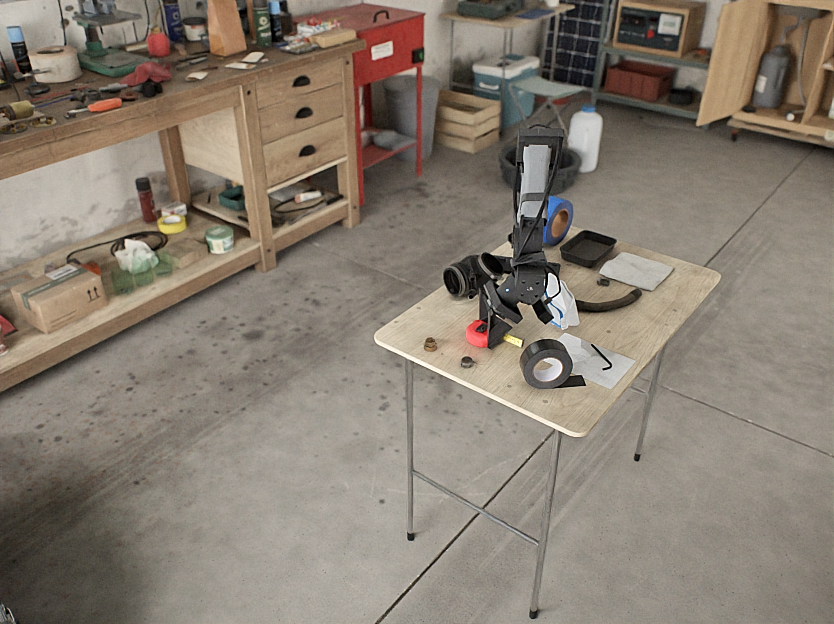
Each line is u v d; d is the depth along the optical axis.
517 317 1.609
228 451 2.375
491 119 4.596
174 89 2.630
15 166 2.292
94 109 2.404
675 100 5.031
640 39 4.975
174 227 3.291
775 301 3.143
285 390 2.634
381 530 2.111
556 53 5.661
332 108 3.303
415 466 2.323
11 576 1.976
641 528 2.120
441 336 1.704
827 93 4.681
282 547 2.059
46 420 2.496
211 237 3.104
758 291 3.211
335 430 2.460
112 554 2.037
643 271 1.939
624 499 2.212
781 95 4.703
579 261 1.973
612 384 1.558
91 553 2.040
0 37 2.727
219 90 2.737
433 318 1.767
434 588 1.950
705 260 3.440
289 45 3.109
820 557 2.038
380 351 2.833
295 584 1.959
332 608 1.899
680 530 2.115
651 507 2.186
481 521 2.139
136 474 2.290
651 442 2.418
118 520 2.137
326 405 2.566
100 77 2.753
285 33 3.344
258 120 2.985
